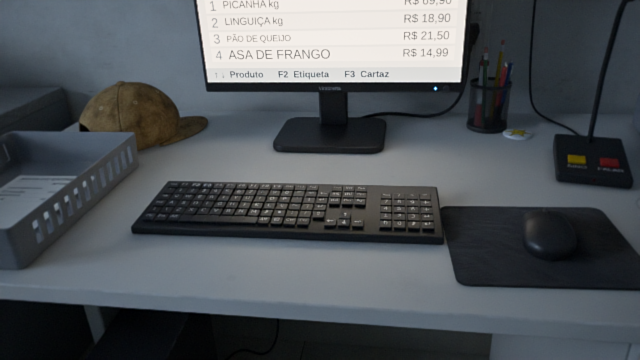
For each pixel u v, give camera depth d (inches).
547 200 30.31
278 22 37.85
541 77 44.18
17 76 51.73
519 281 23.19
